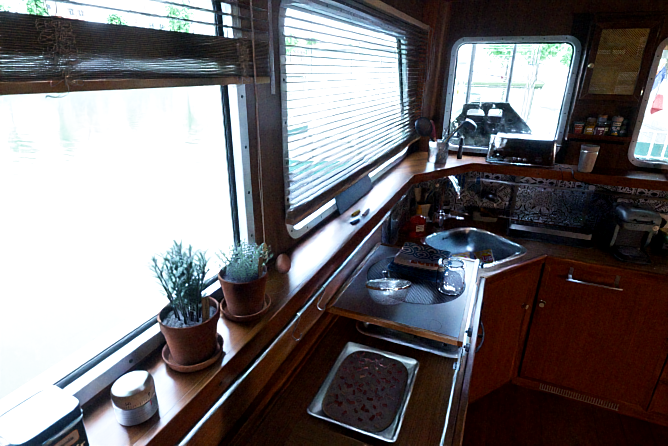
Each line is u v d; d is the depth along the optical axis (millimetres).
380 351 1297
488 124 2715
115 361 688
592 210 2285
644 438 2056
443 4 2367
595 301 2013
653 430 2103
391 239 2049
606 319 2021
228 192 978
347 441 974
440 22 2403
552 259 2004
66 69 483
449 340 1207
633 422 2149
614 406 2199
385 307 1367
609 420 2159
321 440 975
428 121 2303
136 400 602
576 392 2209
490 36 2353
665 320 1915
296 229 1246
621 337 2021
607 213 2260
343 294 1442
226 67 759
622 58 2058
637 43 2015
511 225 2214
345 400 1105
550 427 2111
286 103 1074
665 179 2103
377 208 1579
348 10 1290
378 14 1541
